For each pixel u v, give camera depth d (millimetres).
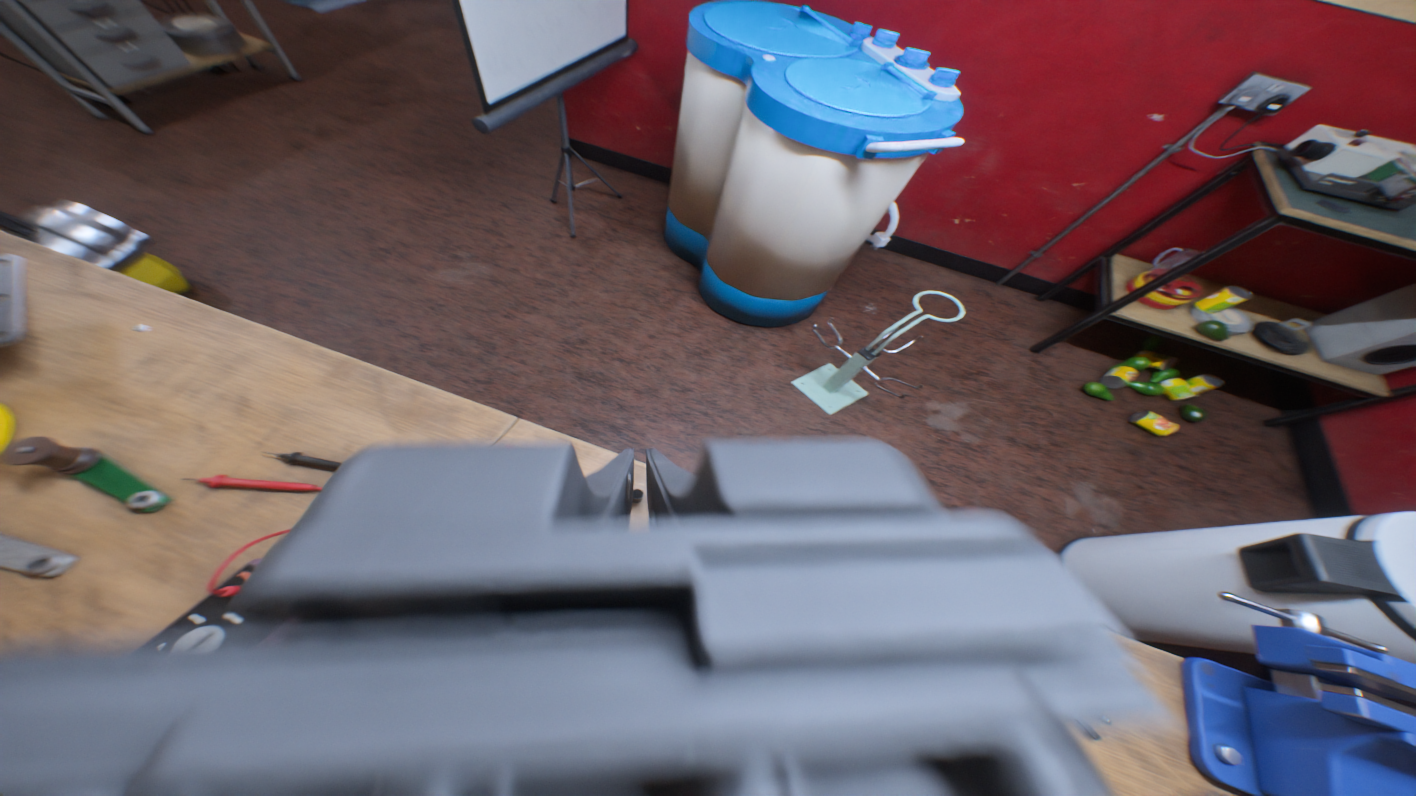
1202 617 1048
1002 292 2127
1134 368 1841
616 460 128
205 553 443
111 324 570
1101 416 1771
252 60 2421
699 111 1384
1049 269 2007
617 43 1682
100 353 546
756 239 1406
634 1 1637
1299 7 1143
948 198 1881
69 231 1285
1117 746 440
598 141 2226
